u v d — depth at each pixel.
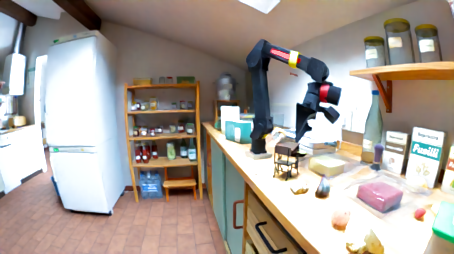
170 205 1.793
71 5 0.907
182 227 1.436
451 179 0.229
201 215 1.654
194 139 2.162
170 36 1.773
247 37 1.296
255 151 0.701
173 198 1.952
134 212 1.562
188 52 1.990
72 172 1.193
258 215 0.526
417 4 0.297
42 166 1.922
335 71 0.819
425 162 0.325
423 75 0.322
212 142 1.448
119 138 1.904
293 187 0.406
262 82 0.659
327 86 0.517
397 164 0.439
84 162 1.225
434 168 0.289
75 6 0.968
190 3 1.005
